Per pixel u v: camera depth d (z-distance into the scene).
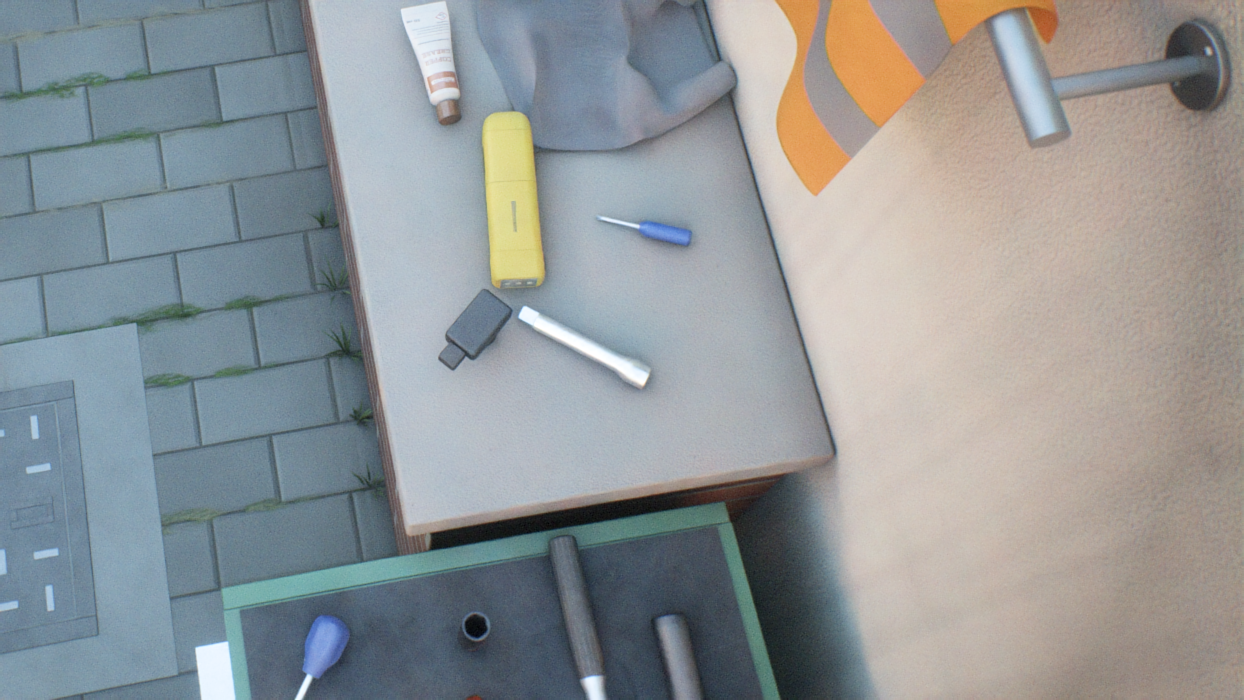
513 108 1.504
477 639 1.308
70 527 2.210
